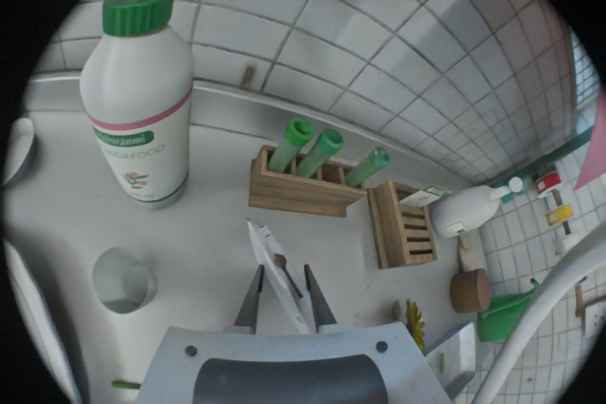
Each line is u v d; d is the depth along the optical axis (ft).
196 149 0.720
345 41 0.616
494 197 0.878
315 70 0.735
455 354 0.968
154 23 0.175
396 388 0.212
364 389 0.177
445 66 0.681
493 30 0.453
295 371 0.203
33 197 0.296
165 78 0.248
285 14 0.504
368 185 1.108
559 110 0.726
